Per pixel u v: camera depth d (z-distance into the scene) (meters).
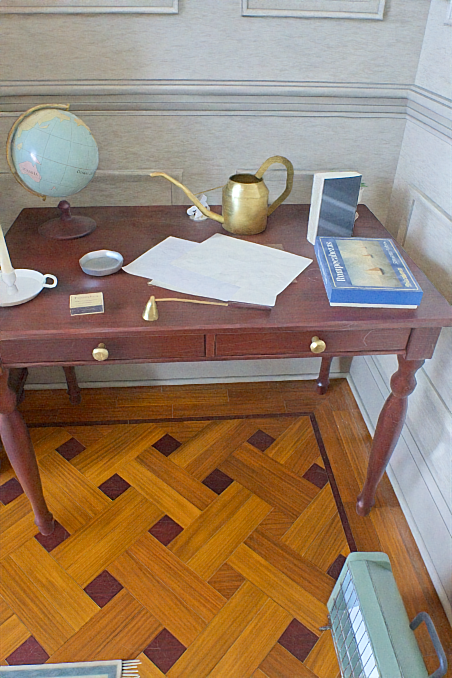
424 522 1.367
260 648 1.157
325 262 1.104
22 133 1.113
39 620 1.195
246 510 1.472
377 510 1.479
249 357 1.054
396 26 1.293
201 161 1.465
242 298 1.049
